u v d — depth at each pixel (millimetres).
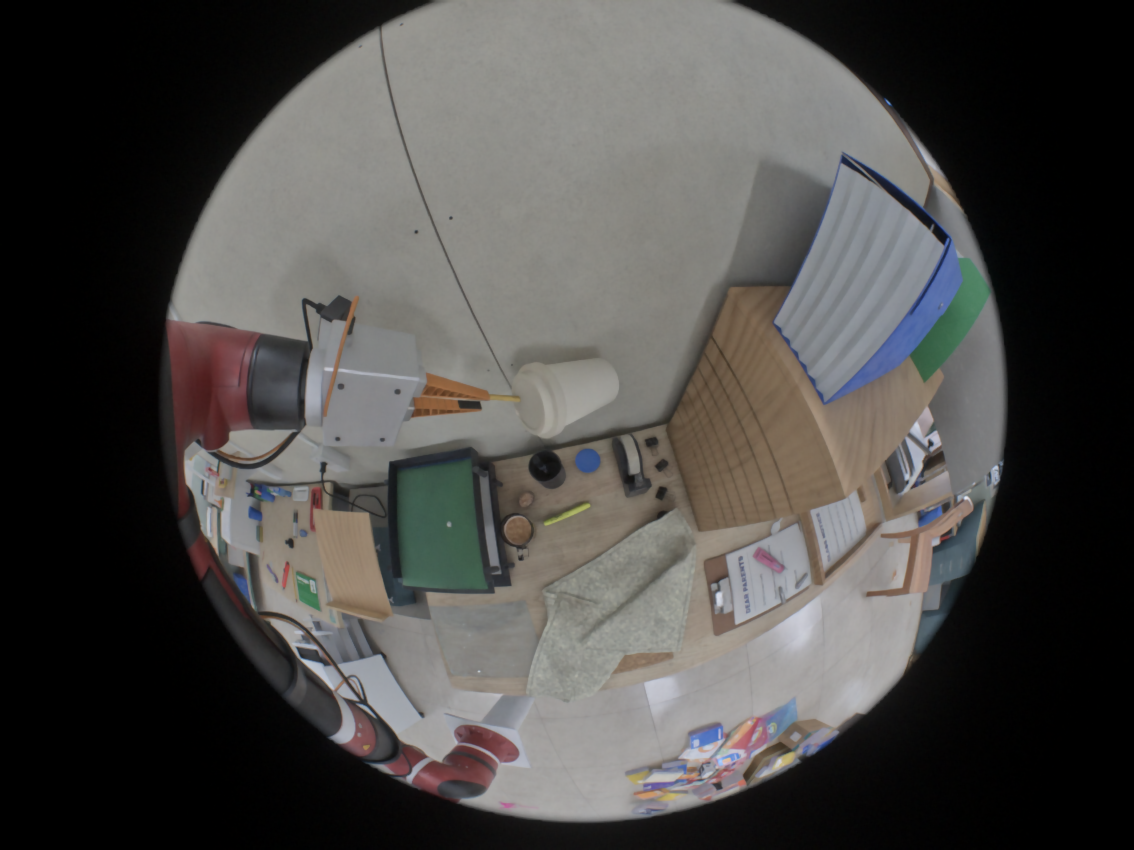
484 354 380
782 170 173
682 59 73
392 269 220
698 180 202
